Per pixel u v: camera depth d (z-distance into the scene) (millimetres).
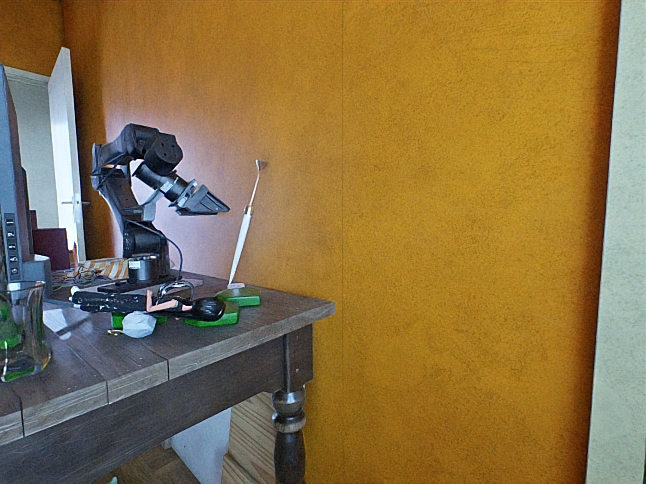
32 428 315
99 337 494
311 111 769
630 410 400
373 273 677
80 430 383
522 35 464
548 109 449
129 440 427
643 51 370
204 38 1096
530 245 476
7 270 495
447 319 573
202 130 1153
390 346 661
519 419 503
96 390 356
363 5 647
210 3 1053
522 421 501
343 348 753
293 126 817
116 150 789
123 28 1665
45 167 3873
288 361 639
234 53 977
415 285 612
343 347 752
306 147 790
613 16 397
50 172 3911
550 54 443
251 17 906
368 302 692
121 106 1783
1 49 2434
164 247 997
